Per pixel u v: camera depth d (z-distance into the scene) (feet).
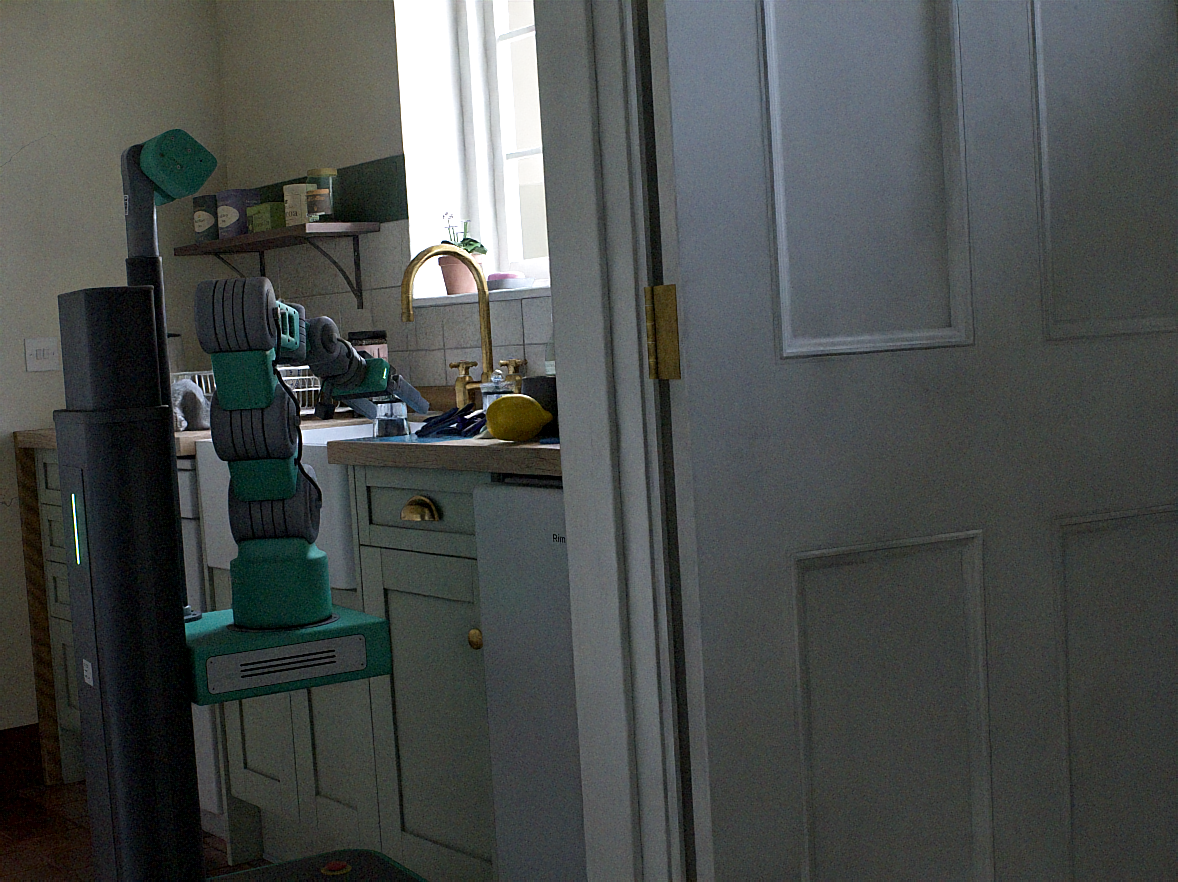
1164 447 6.479
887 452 5.952
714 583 5.688
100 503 6.975
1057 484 6.270
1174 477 6.506
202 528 11.066
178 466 11.201
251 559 7.569
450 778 8.948
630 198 5.848
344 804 9.983
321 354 8.232
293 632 7.459
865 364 5.900
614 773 6.142
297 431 7.444
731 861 5.759
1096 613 6.422
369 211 12.816
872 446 5.925
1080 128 6.300
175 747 7.131
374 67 12.576
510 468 7.972
